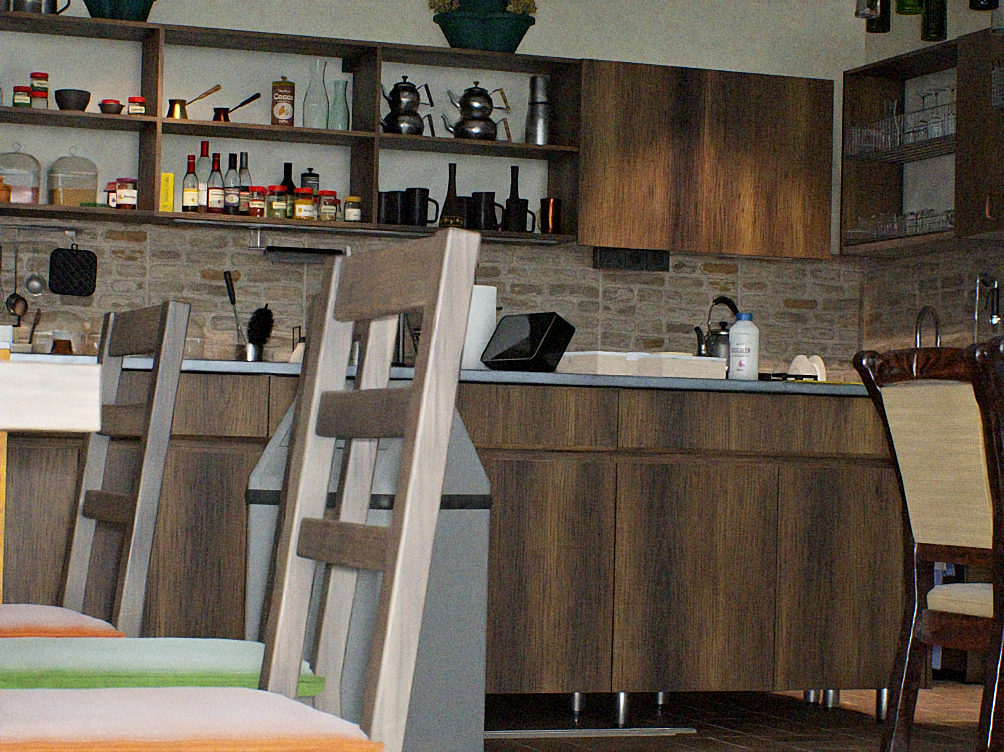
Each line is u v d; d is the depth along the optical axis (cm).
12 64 876.3
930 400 450.5
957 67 866.7
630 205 922.1
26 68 878.0
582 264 951.9
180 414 589.2
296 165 911.8
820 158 950.1
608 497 627.0
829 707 691.2
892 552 654.9
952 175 923.5
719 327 971.1
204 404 591.3
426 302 211.4
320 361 241.3
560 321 635.5
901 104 959.6
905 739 465.1
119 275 889.7
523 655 618.2
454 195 908.3
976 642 447.0
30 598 575.9
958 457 444.8
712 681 636.0
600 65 919.1
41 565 576.9
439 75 931.9
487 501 486.5
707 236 932.8
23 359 574.5
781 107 944.8
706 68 972.7
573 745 594.4
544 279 946.4
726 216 935.8
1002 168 836.1
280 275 909.9
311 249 898.0
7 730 197.9
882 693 661.9
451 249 209.1
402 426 214.3
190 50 898.8
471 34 905.8
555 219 919.0
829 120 951.8
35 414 157.3
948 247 903.6
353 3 922.9
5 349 505.1
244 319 905.0
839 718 672.3
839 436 650.1
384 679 206.3
